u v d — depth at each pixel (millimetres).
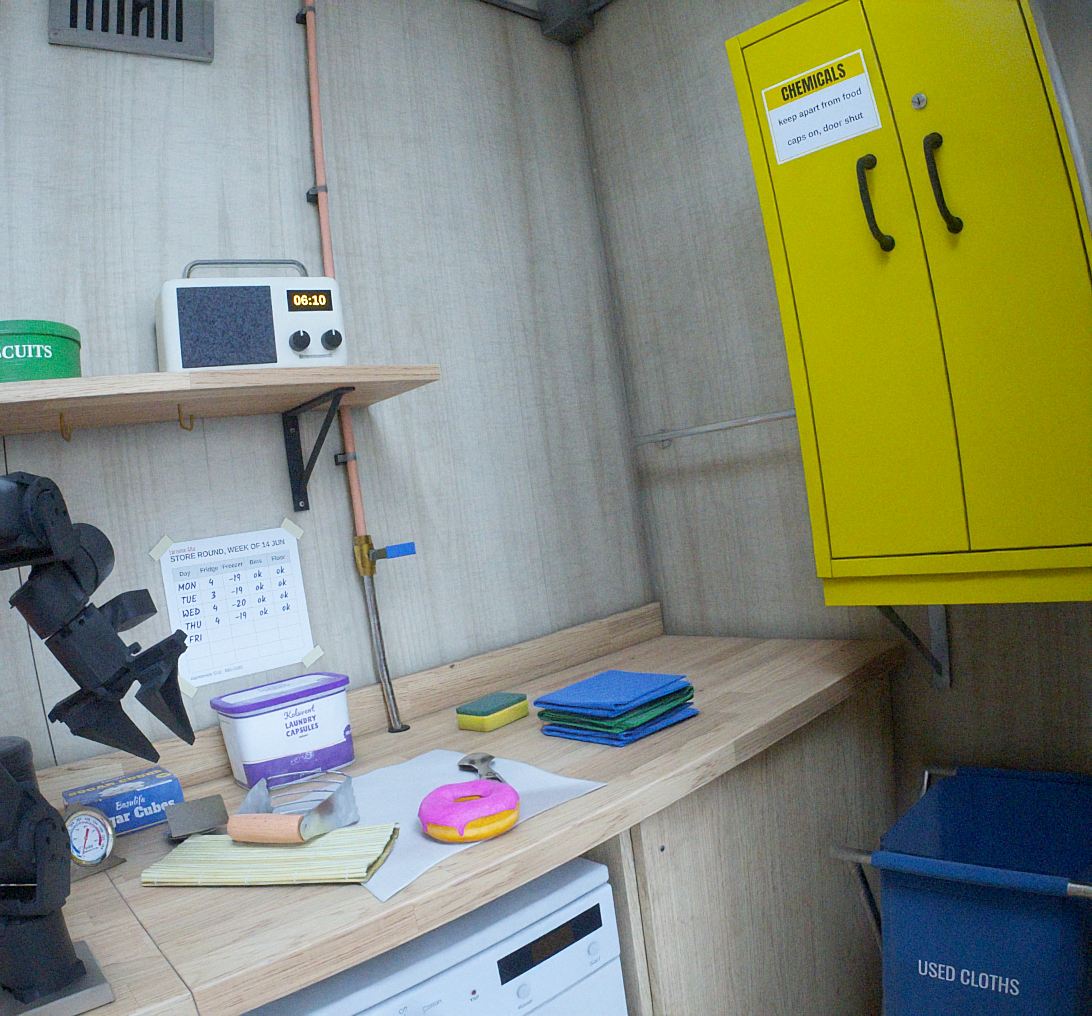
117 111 998
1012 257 814
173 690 671
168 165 1054
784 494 1434
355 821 839
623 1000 882
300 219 1203
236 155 1129
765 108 1016
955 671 1227
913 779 1299
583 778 896
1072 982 807
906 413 944
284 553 1158
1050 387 807
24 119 905
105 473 987
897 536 975
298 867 696
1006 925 859
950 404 901
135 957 554
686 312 1538
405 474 1311
